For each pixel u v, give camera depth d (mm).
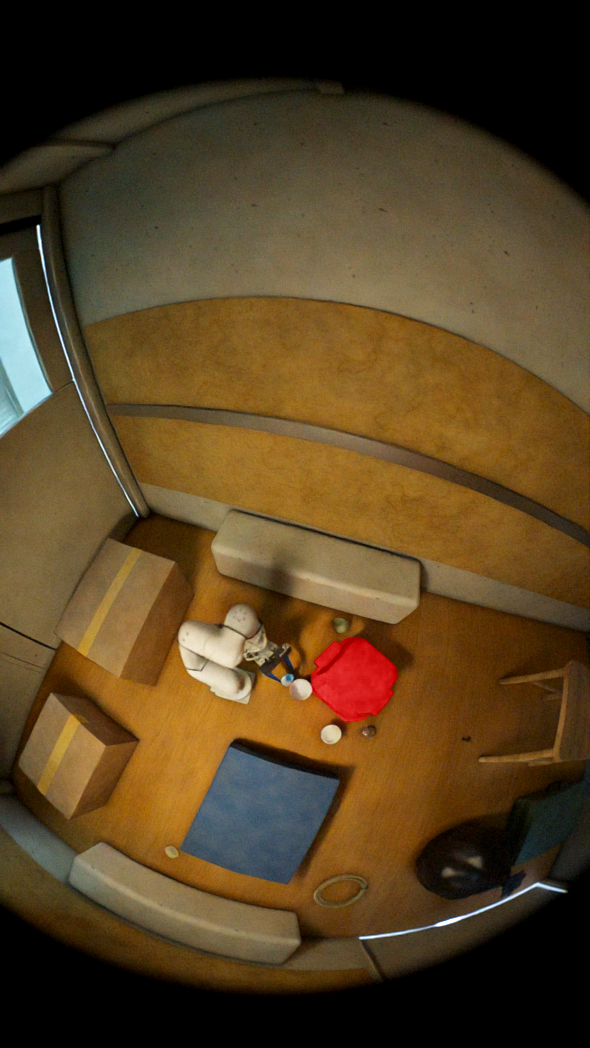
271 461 850
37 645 791
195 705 853
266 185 197
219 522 1264
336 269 351
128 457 1068
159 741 748
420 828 482
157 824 518
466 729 732
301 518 1028
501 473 558
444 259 243
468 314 316
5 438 517
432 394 497
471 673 886
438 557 925
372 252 293
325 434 688
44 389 2059
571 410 312
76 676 855
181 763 704
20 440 579
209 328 533
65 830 365
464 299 294
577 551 569
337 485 837
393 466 703
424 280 302
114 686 859
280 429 722
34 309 384
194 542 1303
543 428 397
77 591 799
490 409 450
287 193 212
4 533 602
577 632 886
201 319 515
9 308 1028
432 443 597
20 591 700
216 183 193
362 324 432
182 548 1280
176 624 1000
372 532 953
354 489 825
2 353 1280
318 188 189
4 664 599
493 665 890
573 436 351
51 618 876
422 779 632
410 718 805
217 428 805
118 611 769
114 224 263
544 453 440
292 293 424
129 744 664
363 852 452
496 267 194
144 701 840
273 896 319
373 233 255
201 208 255
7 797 320
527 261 135
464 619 1049
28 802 384
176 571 917
